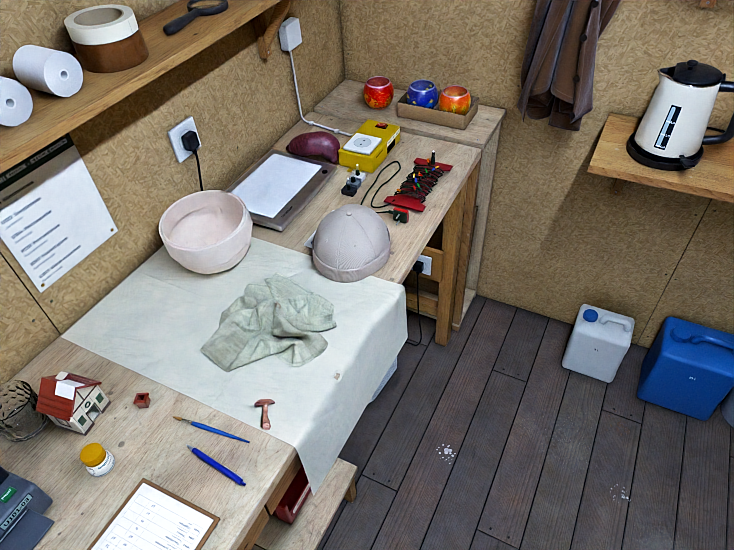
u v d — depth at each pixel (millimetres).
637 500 1749
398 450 1901
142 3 1108
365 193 1466
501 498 1770
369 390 1238
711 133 1500
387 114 1757
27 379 1085
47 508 891
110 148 1139
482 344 2206
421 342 2228
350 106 1805
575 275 2069
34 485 856
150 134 1224
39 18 936
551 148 1768
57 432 999
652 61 1470
